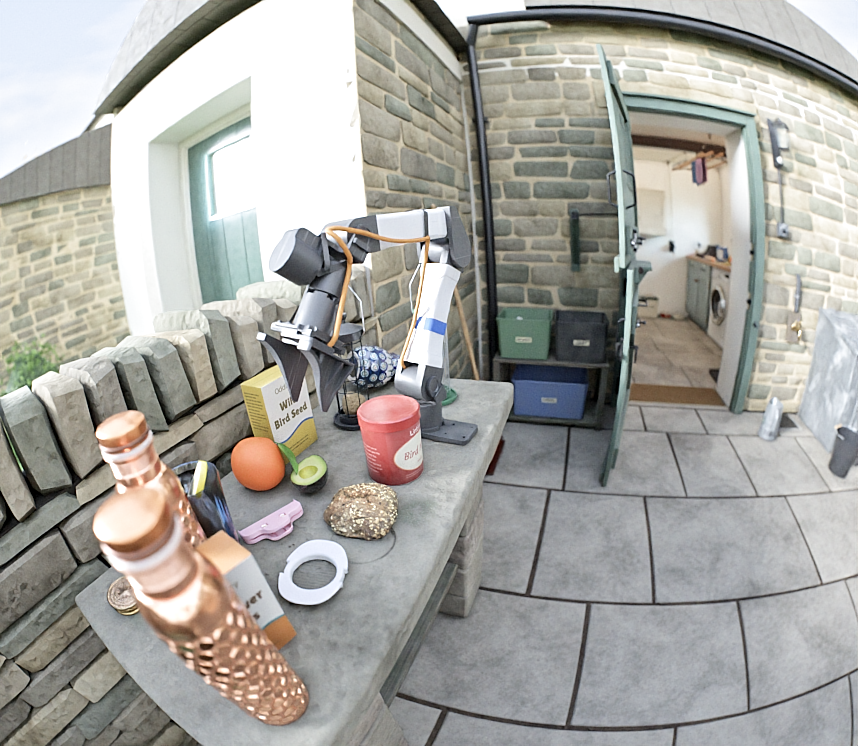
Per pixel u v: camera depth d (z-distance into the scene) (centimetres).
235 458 57.8
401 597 40.5
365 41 99.2
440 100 170.7
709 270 343.7
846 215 115.2
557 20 153.6
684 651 72.9
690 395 235.8
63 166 220.2
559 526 145.0
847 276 130.2
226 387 73.3
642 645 81.7
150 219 162.2
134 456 26.0
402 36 123.8
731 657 61.5
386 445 59.7
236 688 18.8
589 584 112.8
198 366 64.2
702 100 144.6
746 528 111.2
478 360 270.7
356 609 38.8
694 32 117.0
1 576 20.6
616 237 206.4
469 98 205.9
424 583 43.4
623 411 187.3
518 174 216.3
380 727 46.7
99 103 134.1
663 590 99.9
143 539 15.0
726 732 36.7
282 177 123.7
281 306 85.8
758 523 110.5
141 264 177.0
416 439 62.1
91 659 31.2
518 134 205.1
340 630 35.7
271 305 82.4
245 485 58.4
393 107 124.1
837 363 127.2
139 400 52.8
